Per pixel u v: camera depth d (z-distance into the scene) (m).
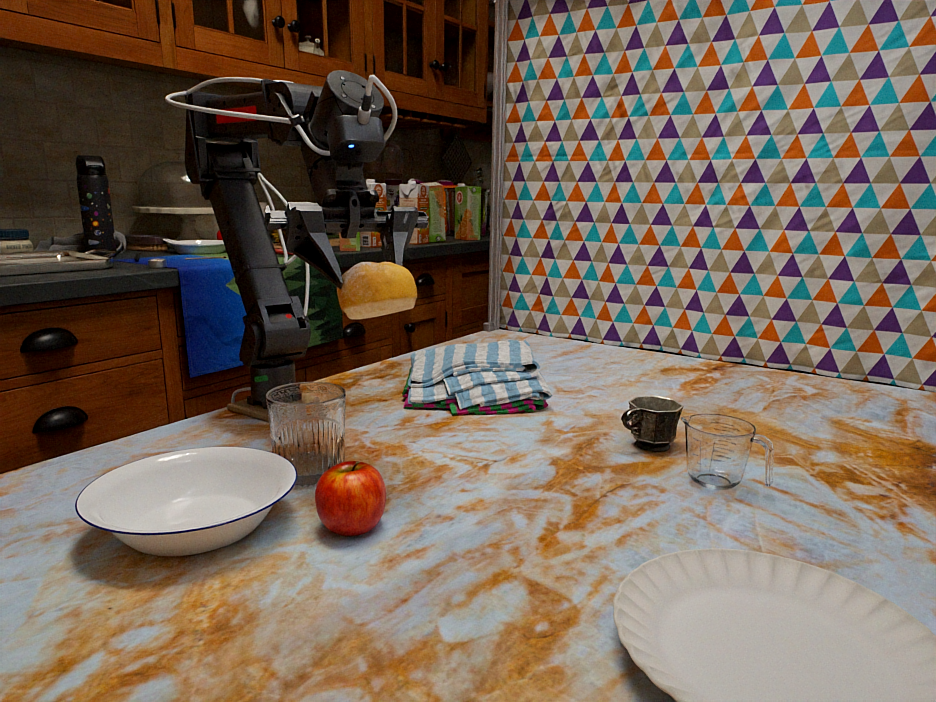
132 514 0.629
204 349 1.588
